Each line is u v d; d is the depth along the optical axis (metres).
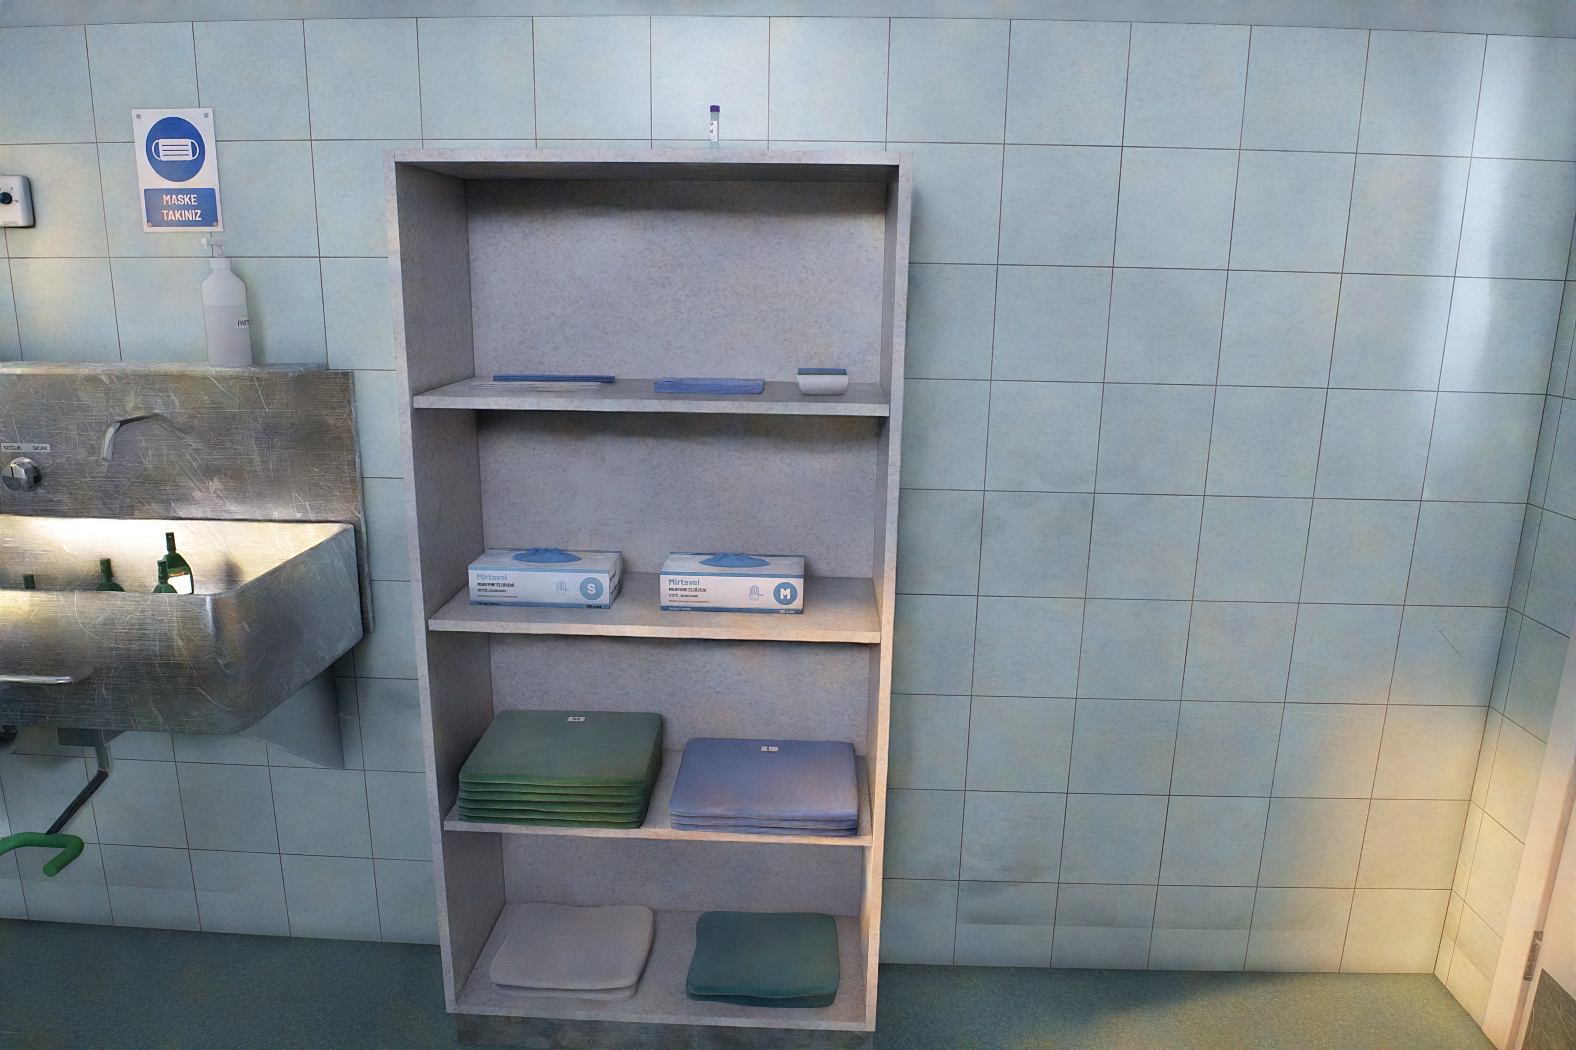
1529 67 1.688
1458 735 1.973
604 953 1.903
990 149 1.755
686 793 1.760
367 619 1.973
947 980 2.085
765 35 1.725
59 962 2.065
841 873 2.077
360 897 2.147
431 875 2.128
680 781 1.803
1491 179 1.733
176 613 1.490
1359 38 1.689
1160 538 1.903
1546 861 1.775
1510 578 1.896
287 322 1.869
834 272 1.802
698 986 1.828
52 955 2.086
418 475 1.611
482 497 1.920
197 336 1.881
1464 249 1.762
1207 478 1.874
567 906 2.055
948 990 2.056
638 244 1.803
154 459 1.914
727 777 1.814
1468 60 1.690
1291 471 1.865
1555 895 1.768
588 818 1.722
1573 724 1.722
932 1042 1.913
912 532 1.918
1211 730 1.988
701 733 2.016
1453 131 1.717
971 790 2.036
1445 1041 1.905
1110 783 2.022
